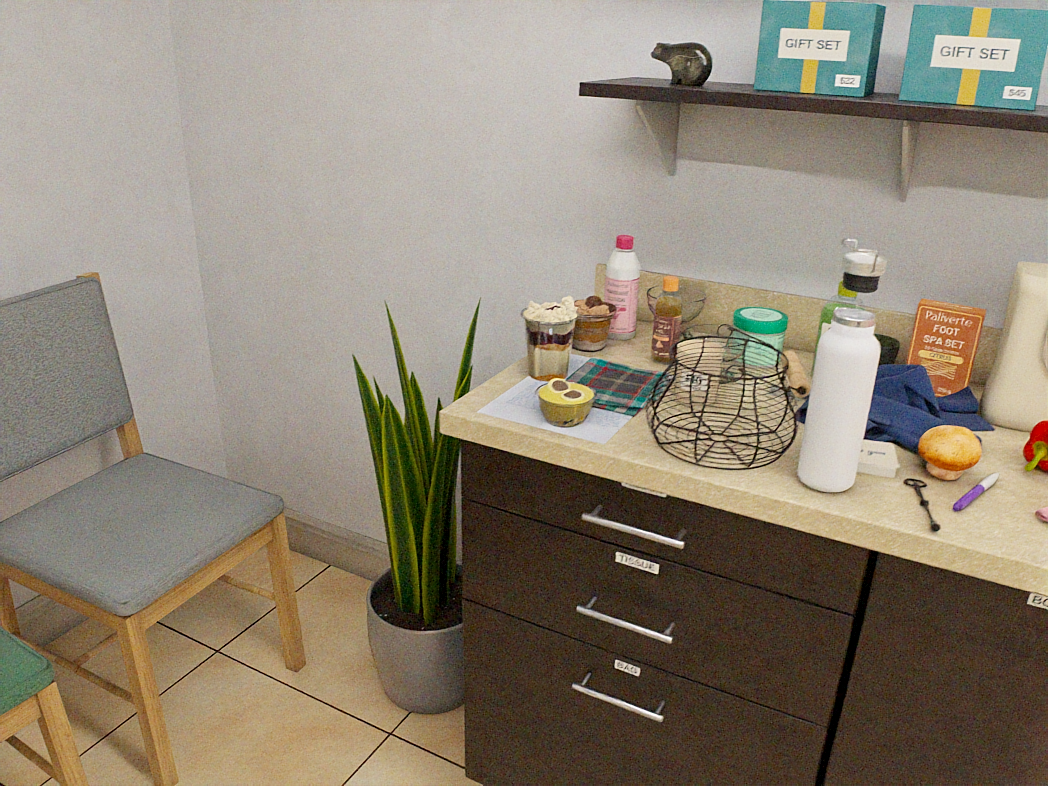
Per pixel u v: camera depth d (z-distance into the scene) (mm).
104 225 2012
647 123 1408
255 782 1725
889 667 1115
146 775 1728
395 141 1852
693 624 1245
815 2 1212
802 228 1502
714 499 1110
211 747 1805
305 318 2167
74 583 1559
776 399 1352
